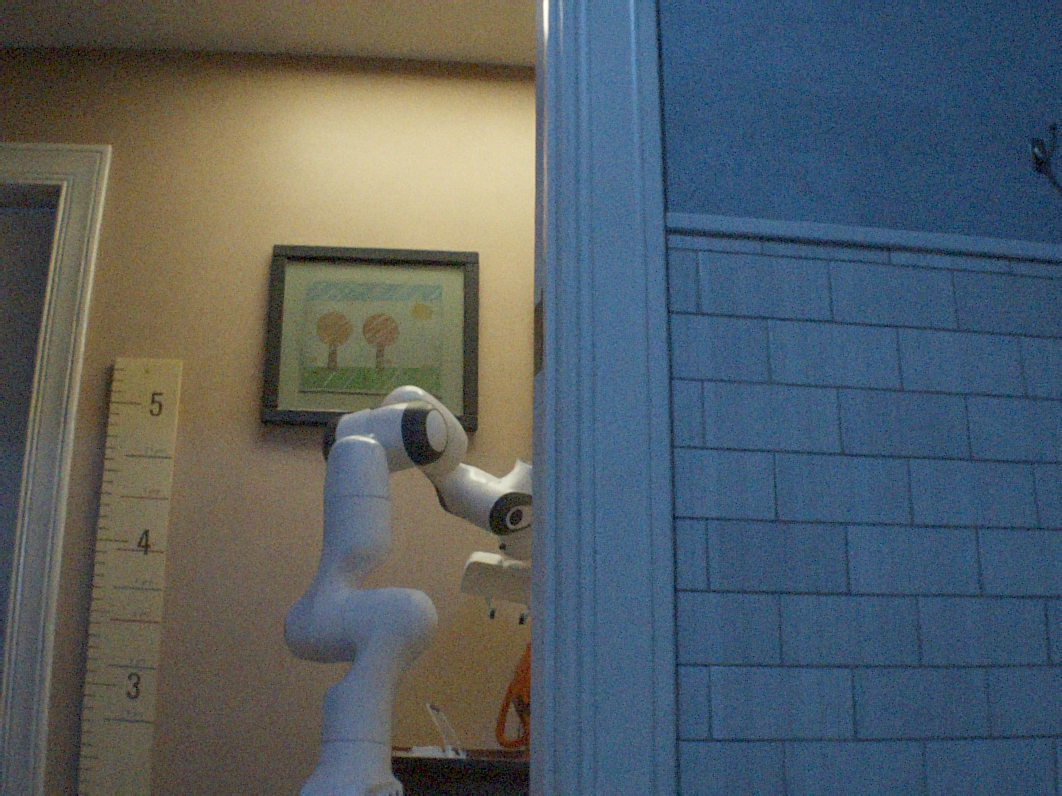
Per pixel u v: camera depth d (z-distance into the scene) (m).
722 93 1.880
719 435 1.708
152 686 3.176
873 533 1.687
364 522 2.515
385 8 3.626
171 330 3.490
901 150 1.880
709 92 1.878
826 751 1.591
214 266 3.559
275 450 3.414
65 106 3.673
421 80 3.800
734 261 1.789
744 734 1.589
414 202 3.673
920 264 1.816
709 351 1.745
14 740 3.099
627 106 1.838
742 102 1.878
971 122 1.909
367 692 2.430
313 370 3.478
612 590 1.621
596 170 1.803
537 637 1.774
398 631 2.445
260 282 3.556
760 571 1.656
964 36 1.960
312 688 3.232
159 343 3.475
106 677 3.171
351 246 3.614
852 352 1.763
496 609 3.338
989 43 1.961
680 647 1.617
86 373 3.430
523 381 3.537
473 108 3.785
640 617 1.612
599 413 1.693
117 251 3.547
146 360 3.439
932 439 1.735
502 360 3.550
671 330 1.749
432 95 3.787
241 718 3.191
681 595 1.638
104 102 3.688
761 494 1.688
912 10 1.965
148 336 3.479
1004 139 1.906
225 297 3.534
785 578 1.656
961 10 1.976
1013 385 1.772
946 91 1.922
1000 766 1.603
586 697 1.580
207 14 3.634
